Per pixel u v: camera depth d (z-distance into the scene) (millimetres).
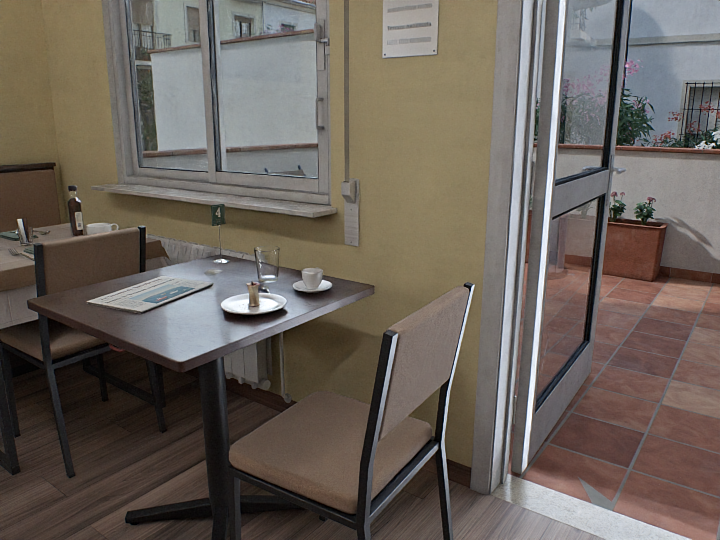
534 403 2014
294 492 1279
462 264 1805
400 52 1775
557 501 1880
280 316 1430
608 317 3659
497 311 1754
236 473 1360
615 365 2936
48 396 2598
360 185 1979
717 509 1823
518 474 2031
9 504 1849
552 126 1720
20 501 1866
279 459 1328
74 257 1899
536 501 1882
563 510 1835
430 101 1754
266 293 1557
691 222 4441
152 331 1326
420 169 1825
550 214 1834
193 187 2572
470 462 1942
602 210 2546
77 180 3121
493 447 1873
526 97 1640
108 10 2690
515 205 1694
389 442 1399
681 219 4480
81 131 2994
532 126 1681
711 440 2229
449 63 1691
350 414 1534
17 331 2128
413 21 1727
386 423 1133
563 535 1722
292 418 1513
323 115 2057
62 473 2024
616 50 2375
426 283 1900
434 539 1712
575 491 1933
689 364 2939
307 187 2174
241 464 1337
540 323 1922
